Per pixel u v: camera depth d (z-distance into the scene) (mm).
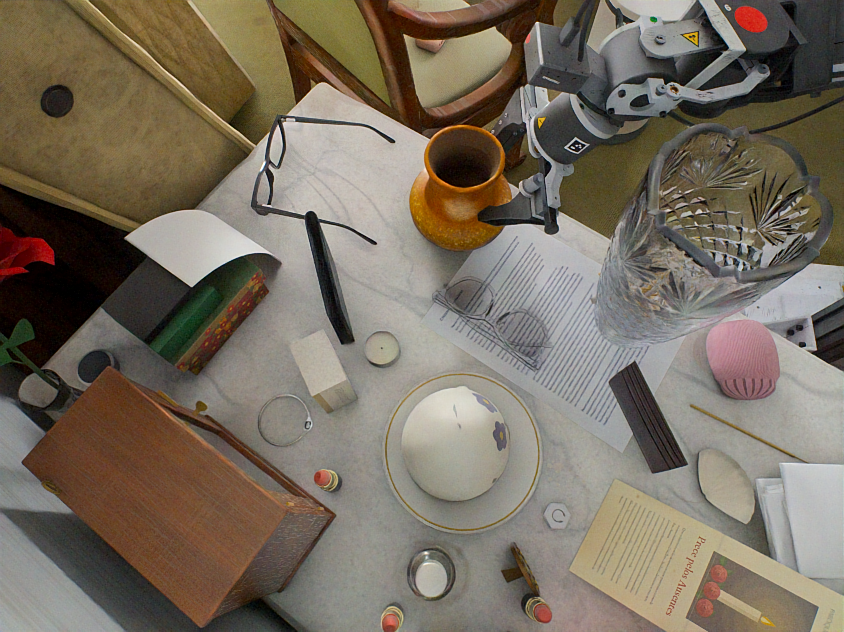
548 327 598
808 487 487
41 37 414
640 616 492
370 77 1081
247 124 1725
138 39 1283
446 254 633
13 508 375
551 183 484
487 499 522
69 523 415
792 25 408
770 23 401
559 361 583
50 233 1023
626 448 549
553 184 484
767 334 539
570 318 602
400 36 909
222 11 1919
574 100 442
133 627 343
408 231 645
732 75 418
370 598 501
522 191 489
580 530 520
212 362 588
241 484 354
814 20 416
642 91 403
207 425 500
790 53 412
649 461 530
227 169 698
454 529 506
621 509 521
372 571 509
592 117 445
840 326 804
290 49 1373
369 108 716
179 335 520
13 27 393
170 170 608
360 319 604
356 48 1022
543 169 497
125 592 378
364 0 842
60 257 1013
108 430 368
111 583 376
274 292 618
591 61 406
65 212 1275
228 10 1920
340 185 671
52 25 417
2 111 418
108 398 376
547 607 450
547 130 468
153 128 559
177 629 381
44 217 1042
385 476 542
